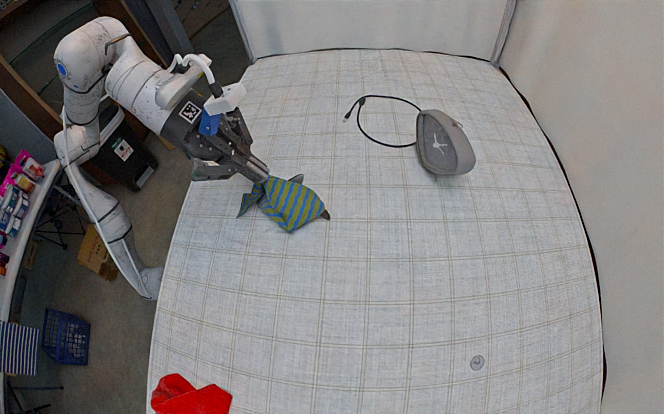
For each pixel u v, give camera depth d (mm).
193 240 391
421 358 257
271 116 521
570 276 253
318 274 338
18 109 692
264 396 255
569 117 313
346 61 610
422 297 299
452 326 271
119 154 1240
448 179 383
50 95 960
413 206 369
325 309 312
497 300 273
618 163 191
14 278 477
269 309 320
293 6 529
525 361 214
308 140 466
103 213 382
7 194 525
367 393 245
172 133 239
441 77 535
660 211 103
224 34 3058
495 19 445
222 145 282
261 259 359
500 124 434
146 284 486
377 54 618
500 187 360
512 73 502
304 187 350
